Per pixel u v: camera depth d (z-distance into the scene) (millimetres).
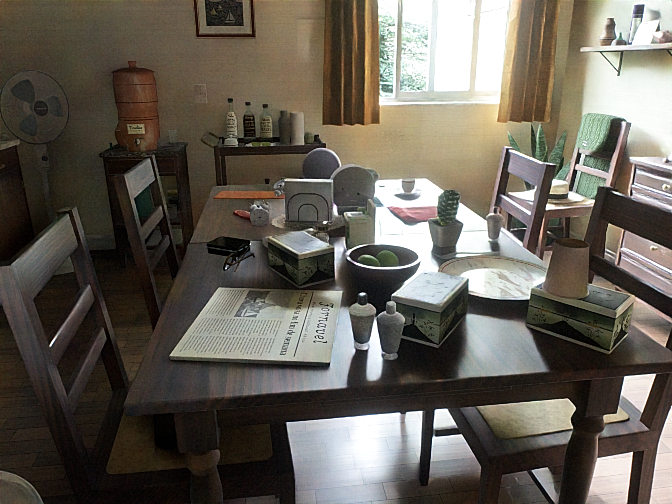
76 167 3558
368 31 3394
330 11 3396
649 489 1248
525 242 1801
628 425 1199
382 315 868
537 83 3717
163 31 3350
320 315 1026
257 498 1590
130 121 3083
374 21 3433
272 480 1069
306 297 1105
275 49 3468
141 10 3295
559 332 950
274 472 1069
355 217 1362
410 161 3832
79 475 1007
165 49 3386
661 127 2854
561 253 914
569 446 1034
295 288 1170
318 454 1770
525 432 1174
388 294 1137
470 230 1571
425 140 3794
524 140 3886
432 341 921
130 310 2820
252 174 3721
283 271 1221
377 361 881
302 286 1172
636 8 2872
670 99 2779
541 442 1148
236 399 791
